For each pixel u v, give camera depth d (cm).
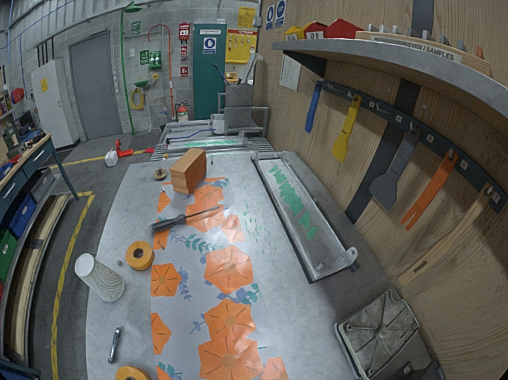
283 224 49.0
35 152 78.6
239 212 51.7
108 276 25.3
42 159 89.2
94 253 108.7
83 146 250.5
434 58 9.6
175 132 136.1
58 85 162.3
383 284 33.8
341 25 26.8
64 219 124.3
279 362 21.6
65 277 80.9
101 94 233.1
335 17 41.0
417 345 17.6
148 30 196.9
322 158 66.4
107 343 17.7
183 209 50.1
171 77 264.5
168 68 252.6
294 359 22.0
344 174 55.3
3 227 41.0
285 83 85.4
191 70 267.7
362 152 46.4
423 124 25.2
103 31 162.5
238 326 27.4
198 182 59.7
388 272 36.8
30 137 165.3
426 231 26.9
